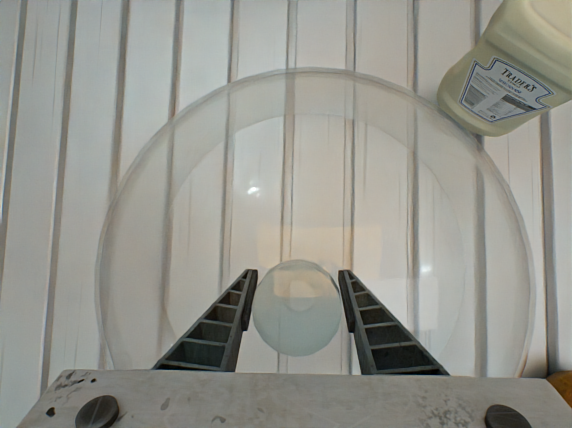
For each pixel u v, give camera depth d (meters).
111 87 0.337
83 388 0.057
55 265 0.336
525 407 0.053
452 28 0.311
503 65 0.195
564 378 0.254
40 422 0.052
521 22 0.167
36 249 0.330
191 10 0.336
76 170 0.333
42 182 0.335
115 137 0.337
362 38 0.318
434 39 0.312
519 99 0.211
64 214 0.331
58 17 0.348
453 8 0.313
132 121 0.332
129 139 0.331
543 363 0.282
